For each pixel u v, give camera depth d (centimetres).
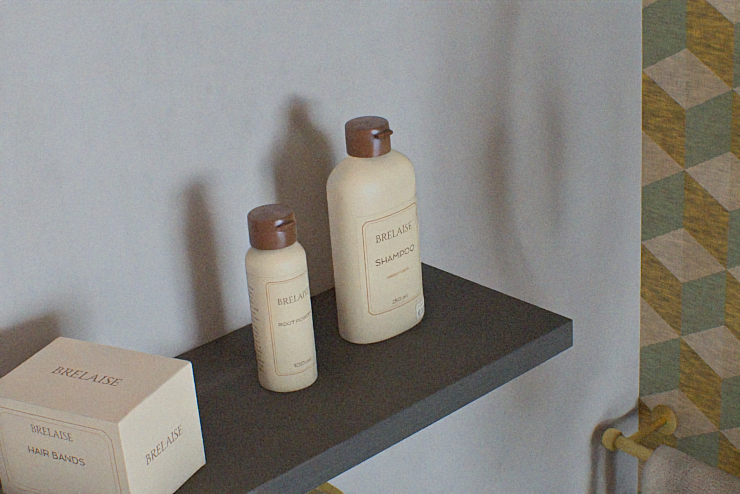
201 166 92.3
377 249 91.9
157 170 89.9
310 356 88.9
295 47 95.3
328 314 99.2
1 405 76.6
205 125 91.7
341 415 85.7
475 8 106.7
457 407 89.4
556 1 113.1
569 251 122.9
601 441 134.5
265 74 94.1
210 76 90.9
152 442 75.9
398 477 114.6
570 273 123.9
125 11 85.1
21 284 84.9
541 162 117.0
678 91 121.2
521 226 117.3
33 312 86.1
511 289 118.6
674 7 118.5
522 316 96.7
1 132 81.3
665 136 124.0
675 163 124.1
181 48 88.8
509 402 122.5
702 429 131.9
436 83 105.8
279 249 85.7
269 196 97.1
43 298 86.3
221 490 78.6
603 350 130.7
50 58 82.3
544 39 113.2
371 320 93.7
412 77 103.9
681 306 129.0
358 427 84.2
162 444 76.9
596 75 119.2
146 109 88.1
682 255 126.9
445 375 89.5
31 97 82.1
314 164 99.3
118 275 89.9
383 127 90.2
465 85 108.1
